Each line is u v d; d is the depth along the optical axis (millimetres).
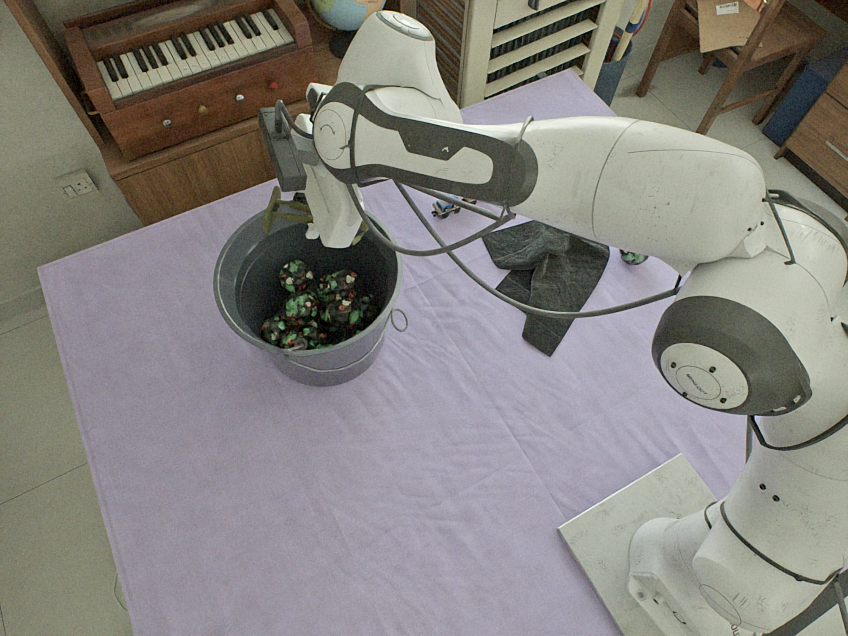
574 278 1220
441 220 1296
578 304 1191
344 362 1002
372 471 1022
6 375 1934
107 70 1287
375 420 1068
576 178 481
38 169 1673
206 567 943
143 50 1323
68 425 1854
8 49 1396
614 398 1096
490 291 709
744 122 2575
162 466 1021
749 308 425
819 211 486
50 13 1374
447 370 1119
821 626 1611
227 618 907
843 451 467
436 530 976
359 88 560
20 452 1810
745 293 435
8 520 1712
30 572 1645
